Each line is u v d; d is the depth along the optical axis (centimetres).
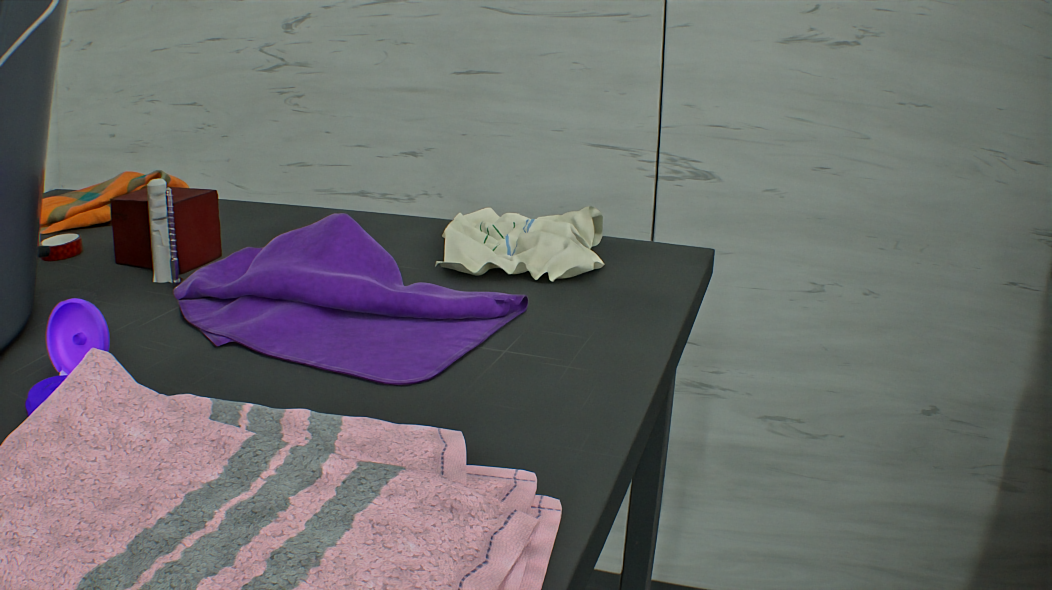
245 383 35.9
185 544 18.9
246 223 65.9
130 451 22.8
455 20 93.6
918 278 85.4
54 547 17.5
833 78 82.0
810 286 90.0
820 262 88.8
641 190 93.1
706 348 96.5
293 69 102.5
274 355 38.7
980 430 87.8
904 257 85.3
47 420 22.3
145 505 20.3
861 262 87.2
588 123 92.6
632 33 87.6
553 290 50.7
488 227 61.1
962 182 80.4
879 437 92.6
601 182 94.3
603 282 52.6
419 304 43.4
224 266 49.4
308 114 103.9
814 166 85.7
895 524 95.2
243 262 49.8
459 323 44.0
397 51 97.1
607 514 28.4
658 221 93.6
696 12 84.6
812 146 85.1
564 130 93.7
